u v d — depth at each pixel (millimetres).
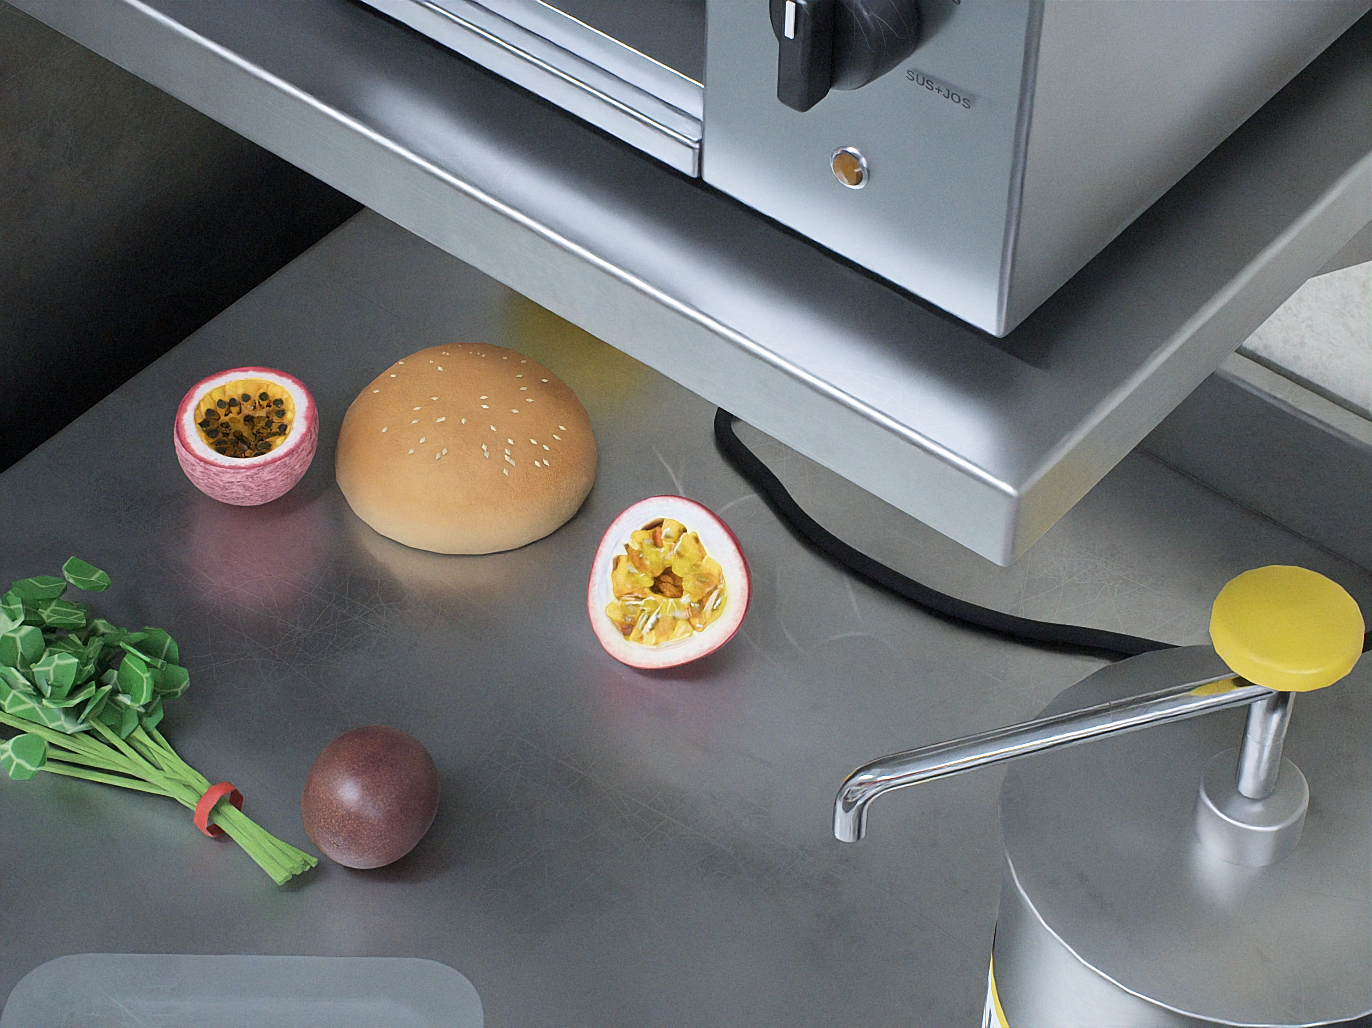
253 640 1303
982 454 836
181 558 1332
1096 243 860
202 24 948
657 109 885
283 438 1330
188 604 1315
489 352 1370
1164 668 1052
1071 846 1003
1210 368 893
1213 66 866
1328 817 1012
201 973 1194
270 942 1204
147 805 1246
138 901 1216
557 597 1321
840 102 830
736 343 865
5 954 1199
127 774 1256
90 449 1373
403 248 1460
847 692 1290
